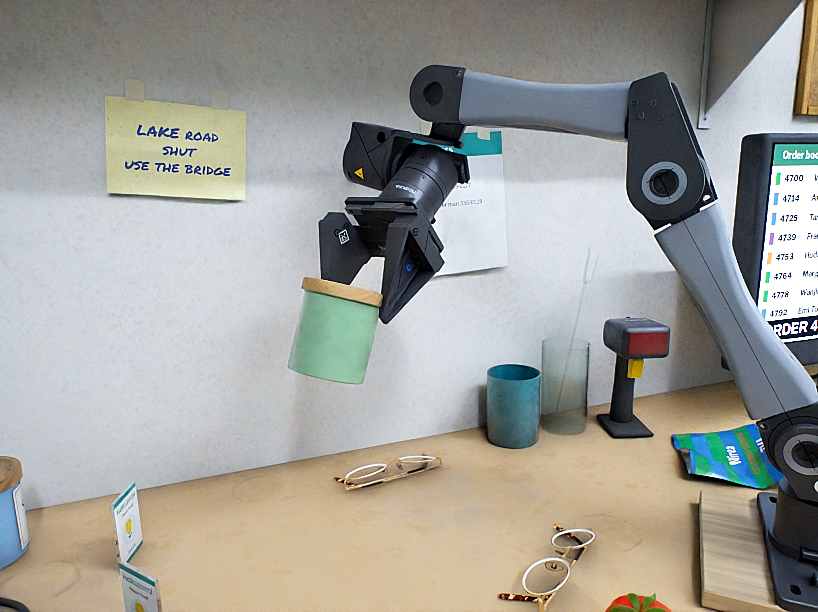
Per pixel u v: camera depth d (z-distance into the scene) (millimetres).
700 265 538
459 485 742
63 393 701
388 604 537
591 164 908
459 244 846
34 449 701
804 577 519
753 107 1003
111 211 683
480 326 890
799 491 524
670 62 925
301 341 576
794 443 519
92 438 722
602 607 528
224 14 687
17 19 618
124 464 741
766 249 796
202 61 688
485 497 713
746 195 796
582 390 984
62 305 683
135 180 681
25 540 620
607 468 778
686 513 672
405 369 858
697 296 547
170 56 675
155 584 463
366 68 758
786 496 550
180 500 720
